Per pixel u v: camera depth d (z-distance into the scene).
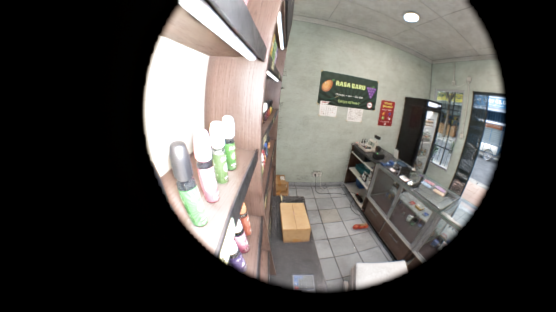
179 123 0.176
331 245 1.313
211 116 0.275
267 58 0.290
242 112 0.293
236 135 0.296
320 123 2.522
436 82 2.862
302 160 2.540
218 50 0.211
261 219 0.319
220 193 0.145
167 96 0.139
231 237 0.098
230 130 0.199
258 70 0.290
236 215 0.131
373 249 1.228
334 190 2.603
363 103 2.653
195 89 0.223
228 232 0.094
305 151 2.529
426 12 1.311
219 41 0.162
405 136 2.751
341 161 2.719
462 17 1.044
